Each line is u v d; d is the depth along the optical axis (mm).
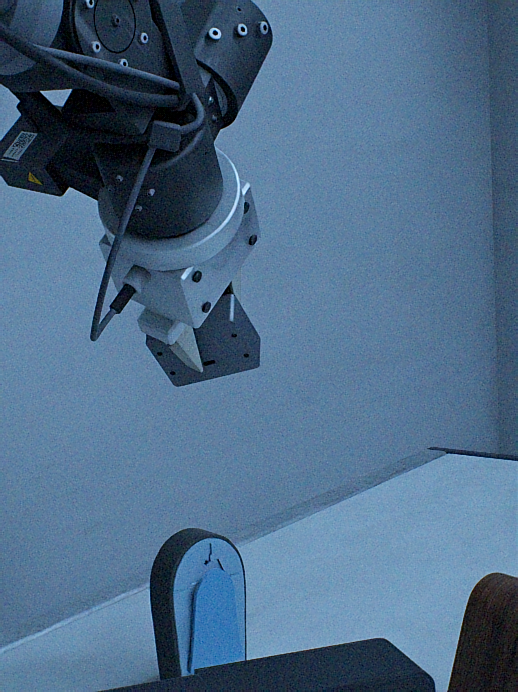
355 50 1656
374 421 1731
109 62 630
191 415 1458
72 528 1331
